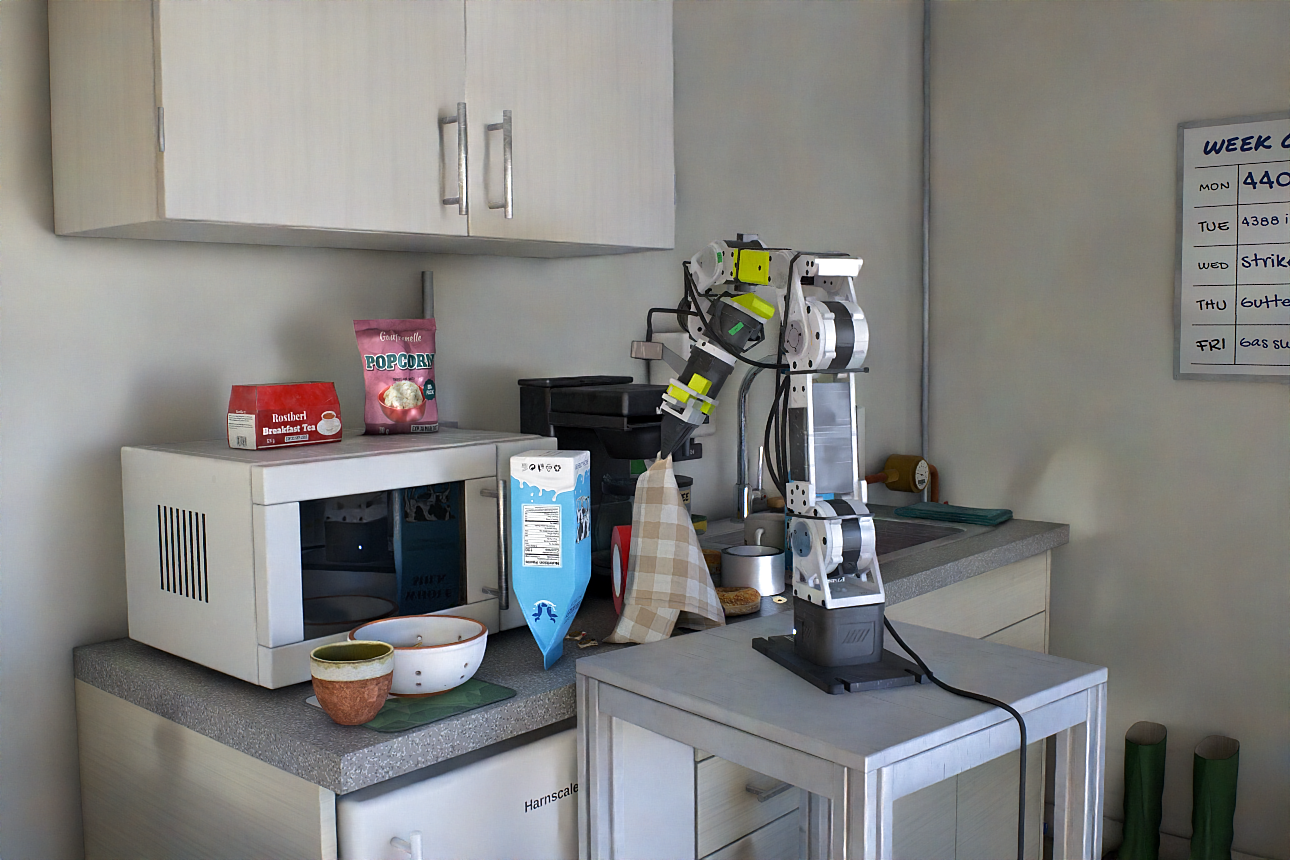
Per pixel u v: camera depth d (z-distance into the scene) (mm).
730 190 2634
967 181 3184
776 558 1903
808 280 1464
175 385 1703
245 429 1526
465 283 2092
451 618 1485
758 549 1977
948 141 3213
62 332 1581
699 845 1704
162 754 1452
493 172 1732
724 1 2591
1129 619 2970
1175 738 2911
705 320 1593
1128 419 2943
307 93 1499
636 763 1552
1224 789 2681
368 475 1457
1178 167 2815
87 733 1593
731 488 2683
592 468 2038
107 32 1435
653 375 2442
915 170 3230
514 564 1489
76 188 1513
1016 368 3127
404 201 1618
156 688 1451
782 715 1212
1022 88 3068
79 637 1615
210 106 1403
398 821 1269
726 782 1745
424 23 1629
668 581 1588
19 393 1543
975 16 3139
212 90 1404
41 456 1567
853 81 2984
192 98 1386
